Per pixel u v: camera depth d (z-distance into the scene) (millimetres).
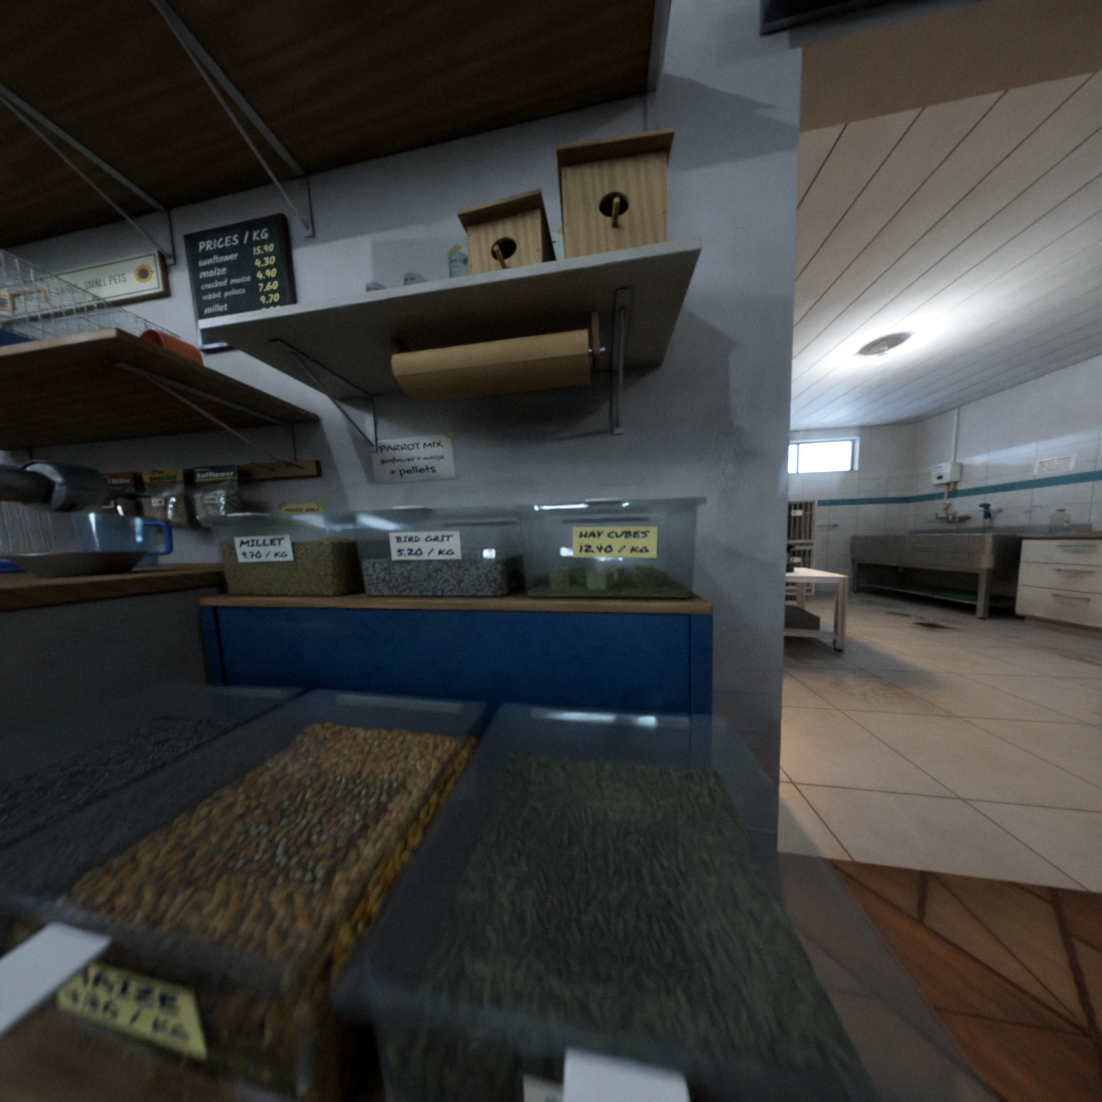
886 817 708
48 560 429
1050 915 522
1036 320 1706
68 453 834
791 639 1931
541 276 379
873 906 539
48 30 465
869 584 3232
